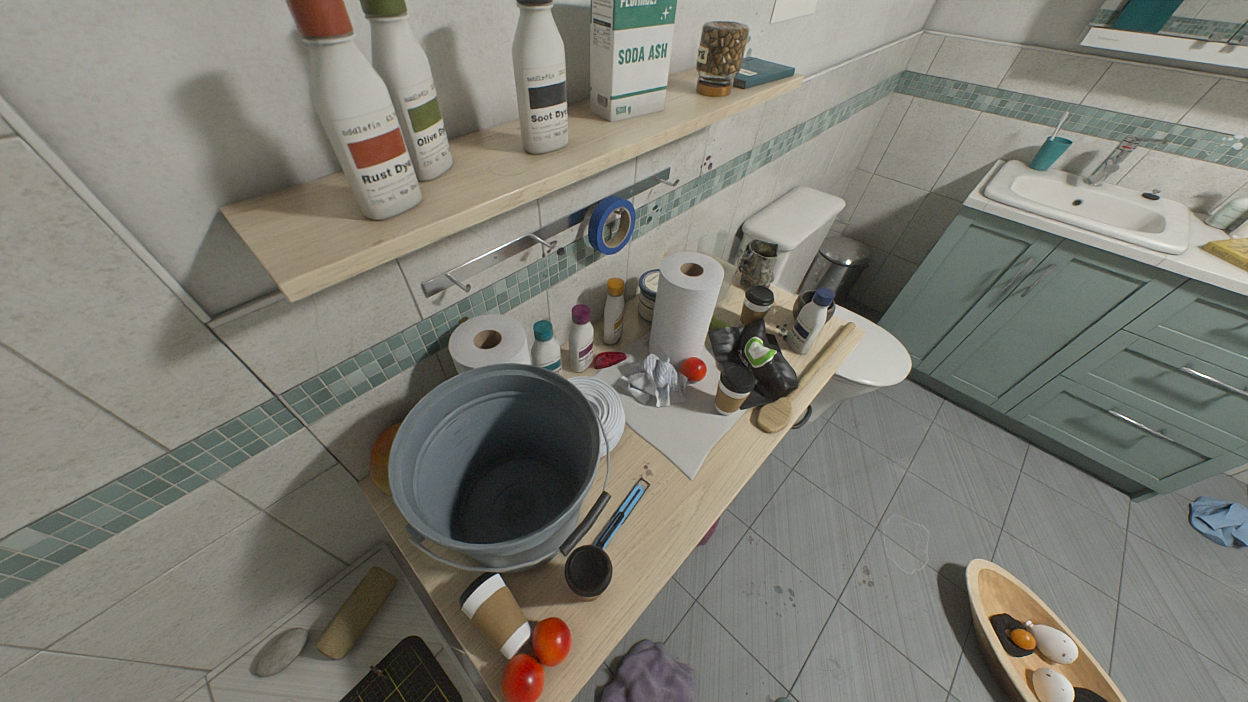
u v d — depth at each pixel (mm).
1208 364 1258
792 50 1023
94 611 534
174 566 582
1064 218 1313
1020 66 1497
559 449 713
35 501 428
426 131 424
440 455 625
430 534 464
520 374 625
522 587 631
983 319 1609
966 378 1771
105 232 360
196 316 441
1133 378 1399
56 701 564
